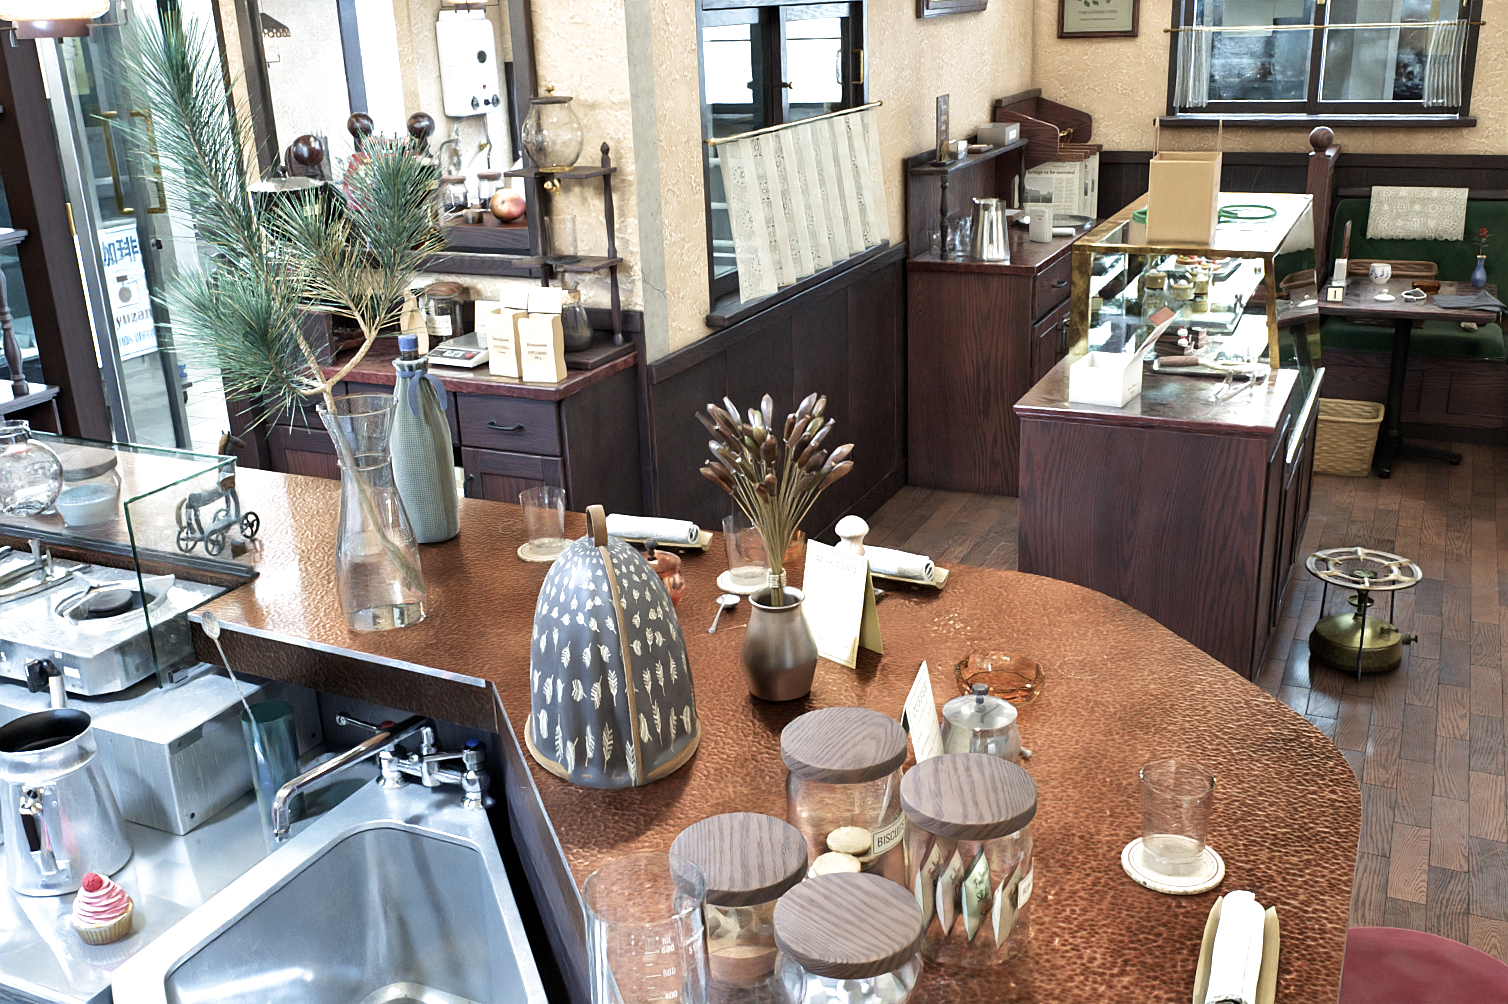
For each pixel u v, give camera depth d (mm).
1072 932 1213
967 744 1416
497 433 3390
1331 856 1303
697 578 1977
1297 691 3780
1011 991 1145
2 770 1687
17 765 1675
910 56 5033
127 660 1894
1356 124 5867
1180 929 1211
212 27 7746
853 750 1222
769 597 1642
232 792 1900
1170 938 1201
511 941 1573
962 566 1983
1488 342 5528
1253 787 1418
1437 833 3138
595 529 1472
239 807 1892
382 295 1790
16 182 4324
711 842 1169
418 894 1834
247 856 1781
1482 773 3364
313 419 3626
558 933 1567
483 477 3456
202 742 1842
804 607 1747
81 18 2067
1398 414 5468
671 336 3674
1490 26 5672
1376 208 5945
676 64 3544
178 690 1922
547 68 3433
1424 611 4220
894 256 5050
